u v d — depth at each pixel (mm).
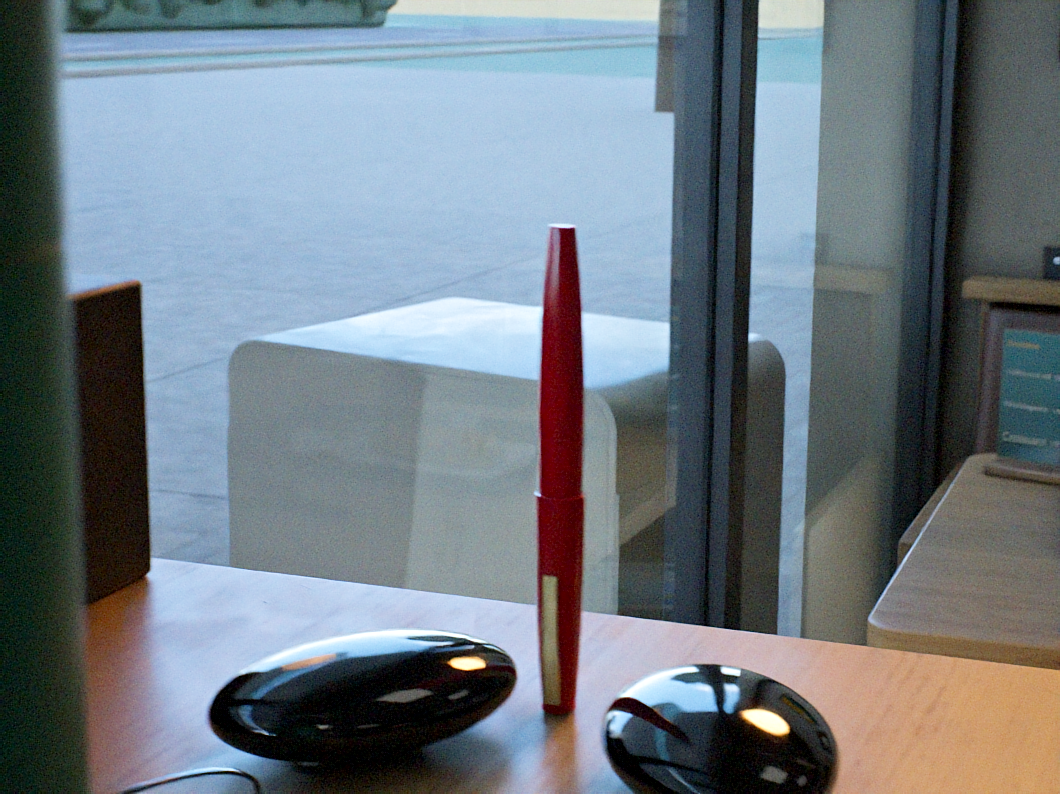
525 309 2359
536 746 522
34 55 202
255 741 486
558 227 518
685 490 1675
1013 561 1818
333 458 2092
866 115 2698
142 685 560
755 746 462
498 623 623
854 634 2853
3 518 202
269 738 485
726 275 1626
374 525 2079
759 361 2166
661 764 462
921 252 2661
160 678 566
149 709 542
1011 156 2648
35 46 202
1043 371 2120
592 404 1906
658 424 1968
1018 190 2654
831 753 472
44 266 207
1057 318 2620
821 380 2793
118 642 596
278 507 2146
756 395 2153
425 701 499
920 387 2699
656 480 1972
